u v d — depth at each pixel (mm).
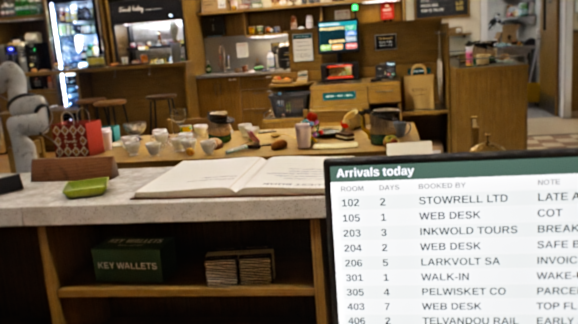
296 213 1093
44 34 8864
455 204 962
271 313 1384
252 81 7967
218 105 8103
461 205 961
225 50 8528
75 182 1262
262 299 1380
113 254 1225
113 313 1445
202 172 1278
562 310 973
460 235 972
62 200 1197
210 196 1127
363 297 1018
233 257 1172
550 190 936
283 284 1162
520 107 4948
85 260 1338
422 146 1223
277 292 1148
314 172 1211
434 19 5808
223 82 8027
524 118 4961
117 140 4103
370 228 991
